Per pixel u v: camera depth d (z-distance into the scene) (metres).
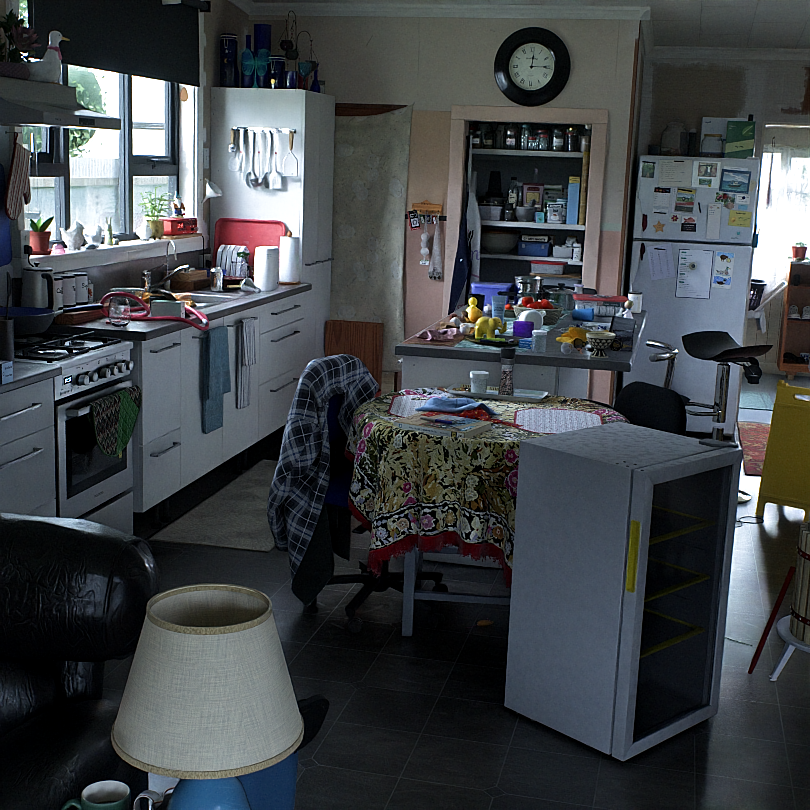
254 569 4.895
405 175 7.338
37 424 4.147
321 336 7.464
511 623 3.649
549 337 5.315
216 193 6.771
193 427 5.478
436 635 4.285
